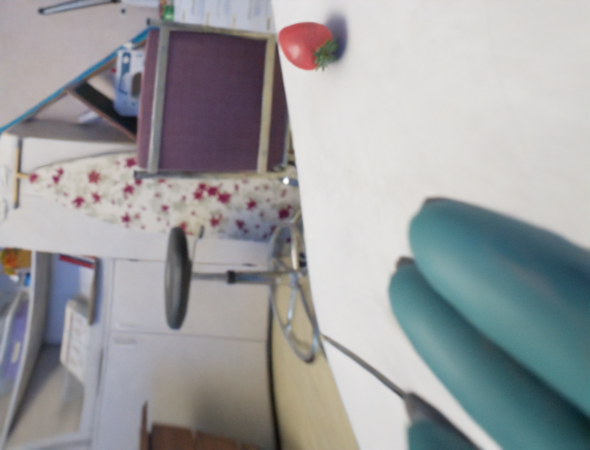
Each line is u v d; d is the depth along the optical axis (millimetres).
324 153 168
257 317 1769
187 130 858
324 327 153
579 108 81
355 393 141
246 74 902
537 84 84
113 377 1745
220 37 886
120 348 1745
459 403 54
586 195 81
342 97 158
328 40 157
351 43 154
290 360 1632
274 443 1828
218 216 1599
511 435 51
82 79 1971
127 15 2110
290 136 1866
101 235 1717
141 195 1616
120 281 1742
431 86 106
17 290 2086
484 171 91
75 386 1912
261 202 1590
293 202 1583
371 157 132
